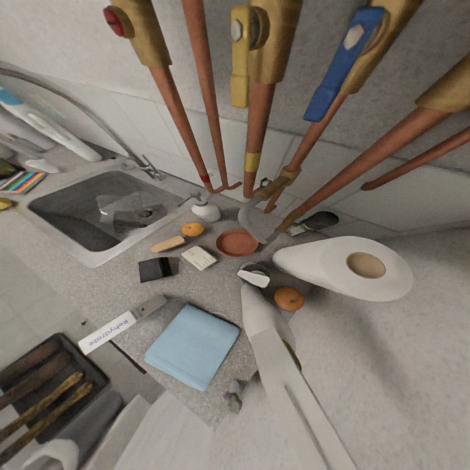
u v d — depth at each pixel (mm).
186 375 238
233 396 211
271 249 381
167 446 408
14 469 581
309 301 321
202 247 381
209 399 230
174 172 519
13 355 840
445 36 87
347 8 93
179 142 321
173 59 171
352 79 80
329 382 169
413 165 135
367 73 79
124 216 623
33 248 372
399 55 100
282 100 158
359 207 246
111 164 584
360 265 180
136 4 96
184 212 445
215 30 131
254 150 167
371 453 111
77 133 639
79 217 590
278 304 280
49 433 685
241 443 187
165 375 245
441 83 69
